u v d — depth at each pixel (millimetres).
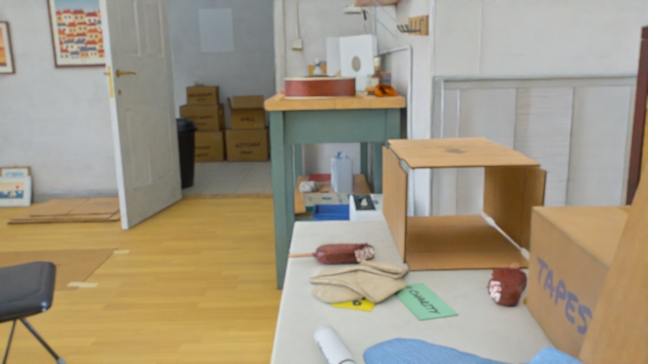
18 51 4216
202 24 6300
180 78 6423
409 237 955
